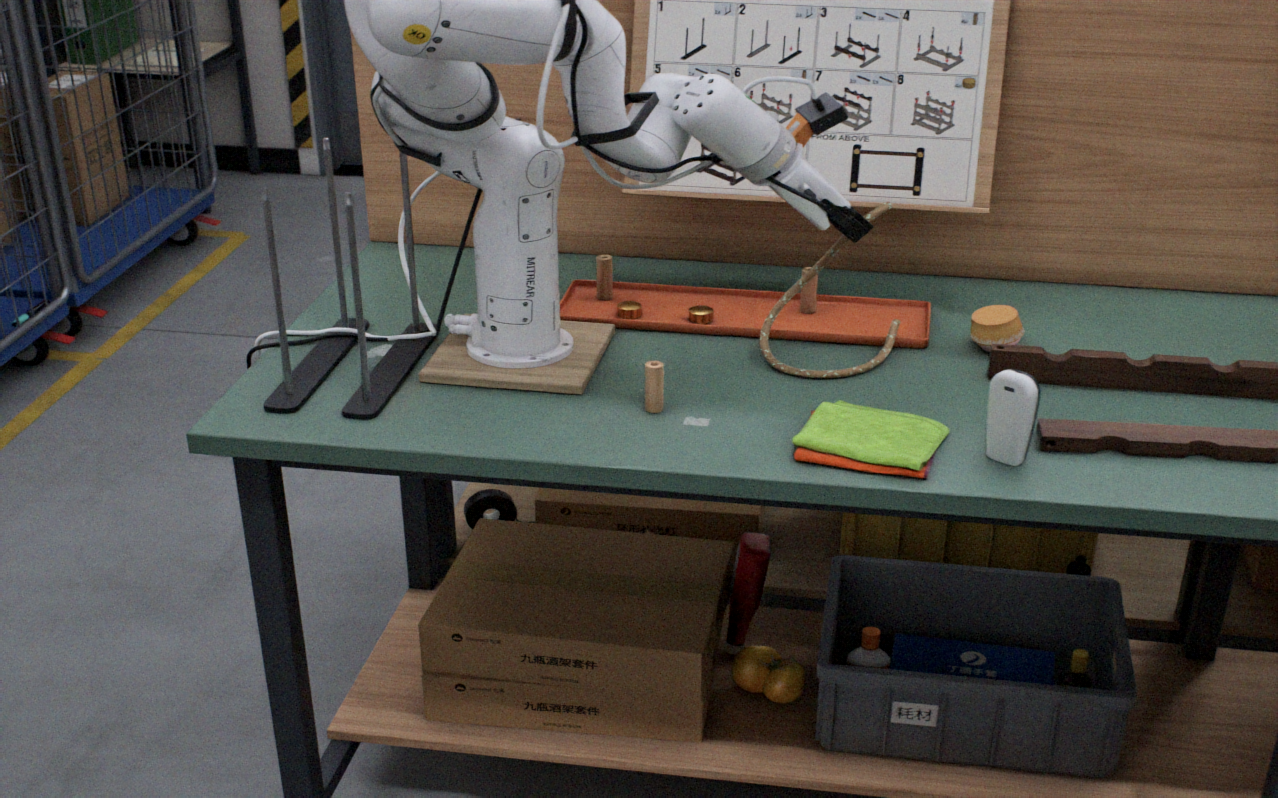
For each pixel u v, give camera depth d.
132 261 3.944
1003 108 2.079
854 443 1.725
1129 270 2.164
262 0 4.710
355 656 2.652
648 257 2.266
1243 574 2.620
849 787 2.142
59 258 3.573
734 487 1.694
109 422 3.423
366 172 2.268
